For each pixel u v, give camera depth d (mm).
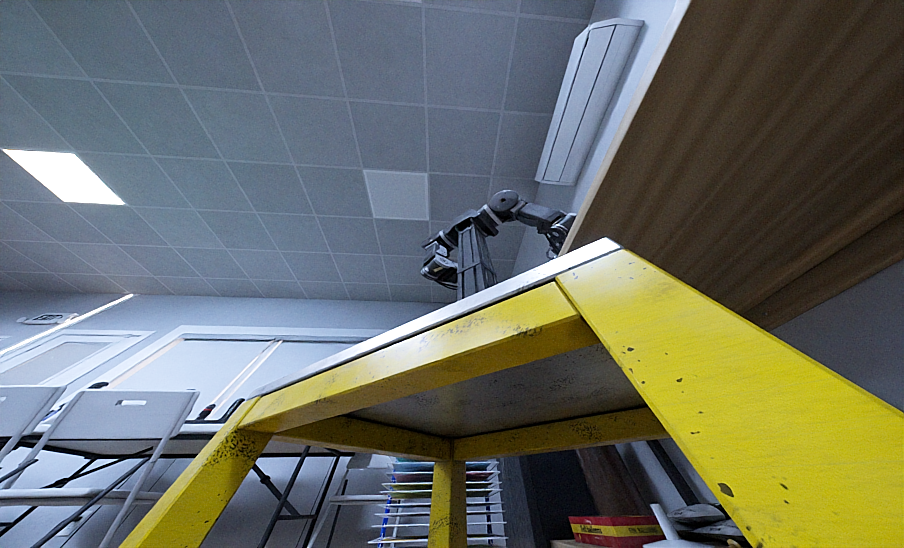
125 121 1878
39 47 1577
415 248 2830
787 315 532
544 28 1556
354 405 157
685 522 539
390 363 137
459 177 2239
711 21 242
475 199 2400
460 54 1637
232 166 2133
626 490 836
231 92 1762
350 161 2120
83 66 1647
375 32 1555
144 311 3014
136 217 2475
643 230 424
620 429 254
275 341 2754
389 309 3353
